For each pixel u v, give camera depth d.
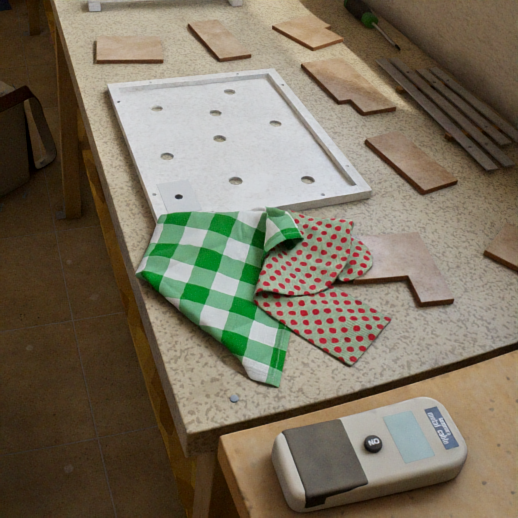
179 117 0.998
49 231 1.908
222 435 0.537
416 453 0.499
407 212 0.841
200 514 0.670
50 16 2.627
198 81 1.084
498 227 0.822
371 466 0.489
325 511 0.480
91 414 1.402
